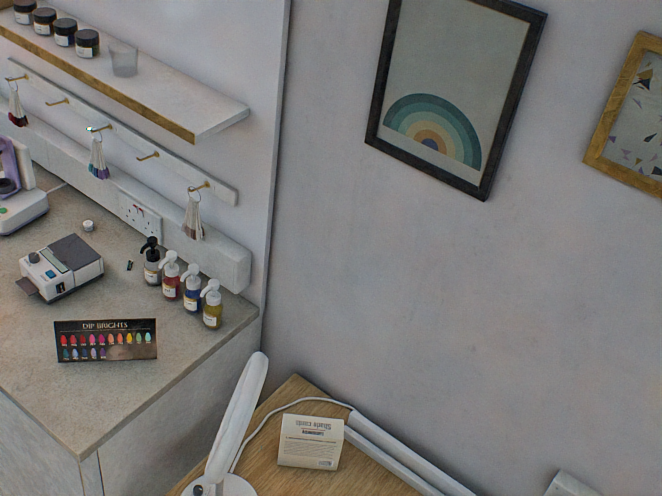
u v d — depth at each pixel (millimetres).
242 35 1335
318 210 1466
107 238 1853
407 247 1361
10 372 1512
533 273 1210
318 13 1231
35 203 1844
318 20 1238
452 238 1283
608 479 1324
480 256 1263
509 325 1296
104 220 1904
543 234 1161
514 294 1256
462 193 1223
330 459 1554
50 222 1876
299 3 1246
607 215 1077
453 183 1203
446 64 1117
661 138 968
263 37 1305
